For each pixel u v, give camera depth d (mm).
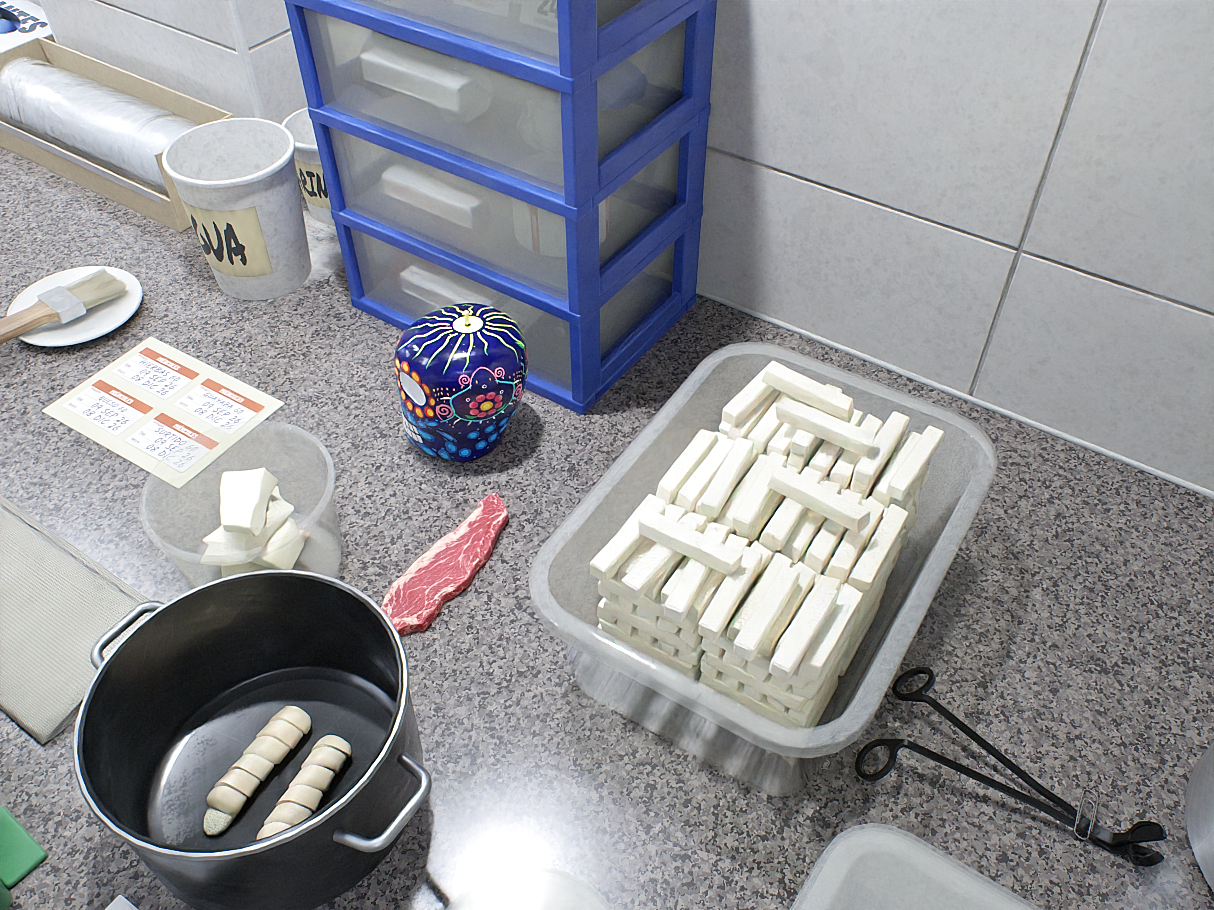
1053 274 783
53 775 656
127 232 1076
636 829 631
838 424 679
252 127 971
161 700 644
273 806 637
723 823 633
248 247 947
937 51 731
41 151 1145
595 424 876
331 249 1054
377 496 820
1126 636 726
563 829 631
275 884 554
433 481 831
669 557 620
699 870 613
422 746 669
